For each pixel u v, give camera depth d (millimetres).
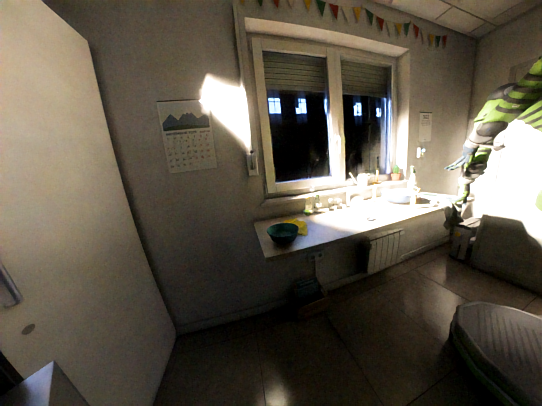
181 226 877
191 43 709
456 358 692
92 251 516
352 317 1016
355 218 832
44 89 414
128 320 612
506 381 467
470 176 679
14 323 296
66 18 559
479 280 1120
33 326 323
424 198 1018
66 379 317
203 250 940
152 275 847
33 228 359
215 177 878
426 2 912
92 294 485
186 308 984
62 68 470
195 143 810
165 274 903
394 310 1012
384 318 969
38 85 399
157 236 850
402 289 1175
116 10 600
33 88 386
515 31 1038
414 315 950
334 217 891
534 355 507
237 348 895
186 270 934
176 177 821
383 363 730
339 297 1205
